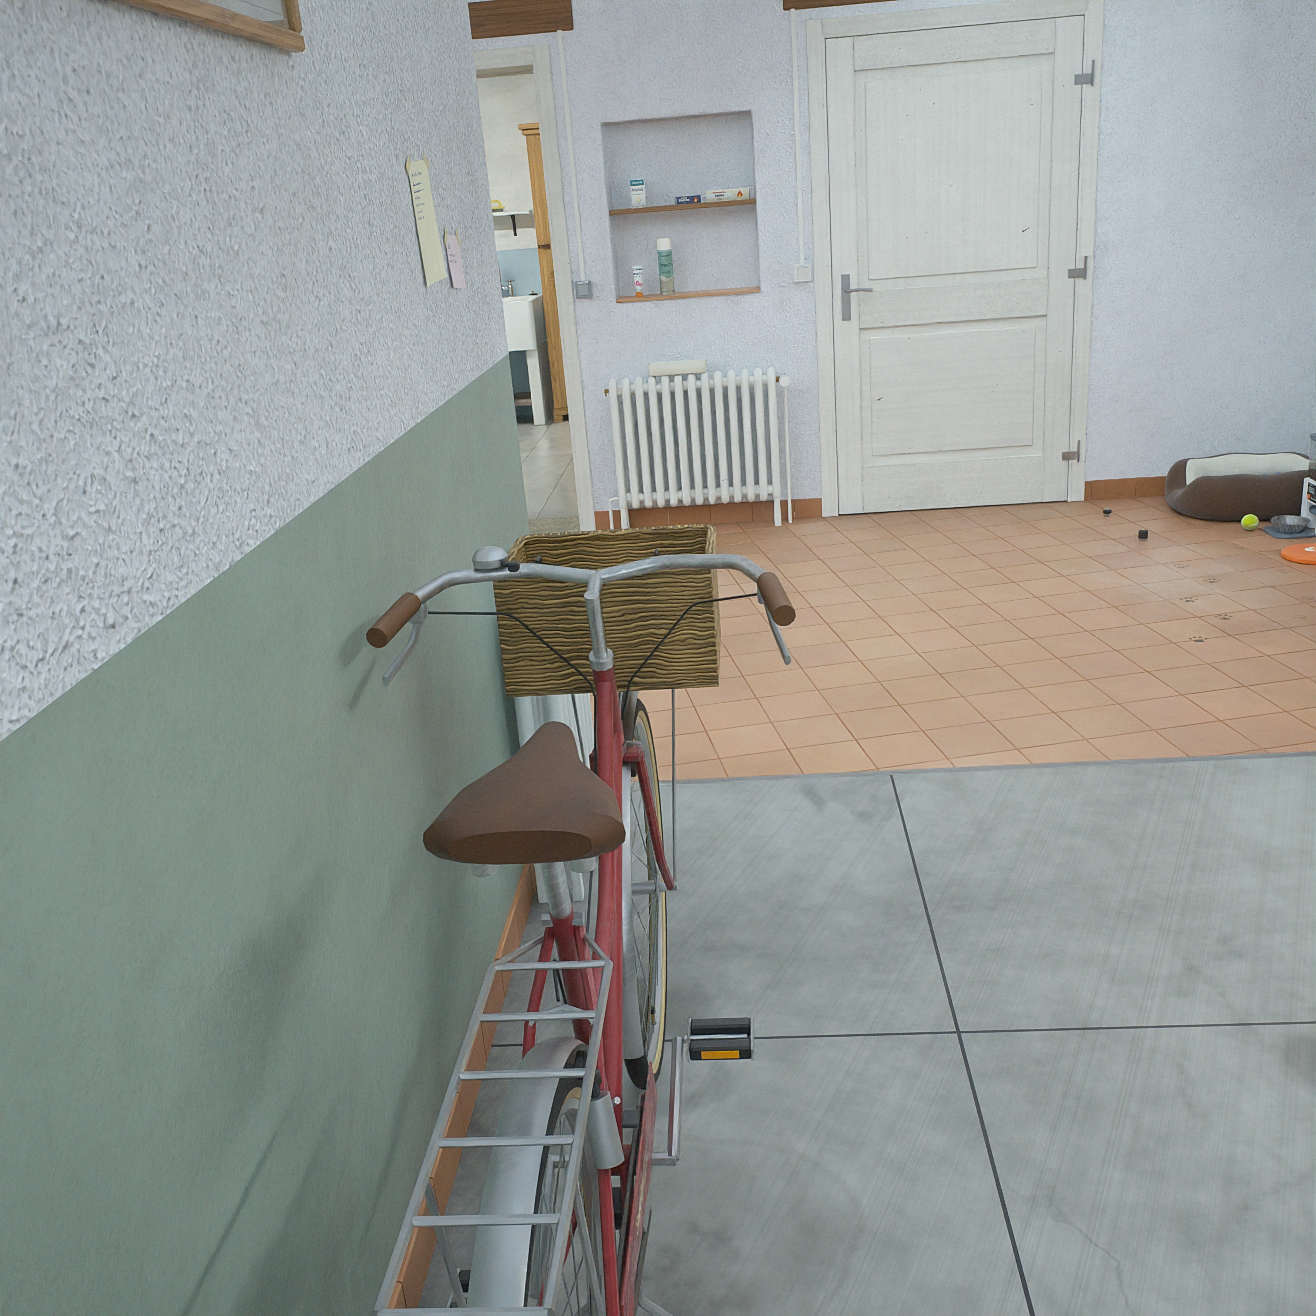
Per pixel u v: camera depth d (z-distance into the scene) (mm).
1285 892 2741
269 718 1466
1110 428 5819
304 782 1565
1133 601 4569
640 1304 1715
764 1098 2254
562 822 1212
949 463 5903
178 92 1315
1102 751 3450
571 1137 1079
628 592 1960
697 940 2740
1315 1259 1846
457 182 2604
